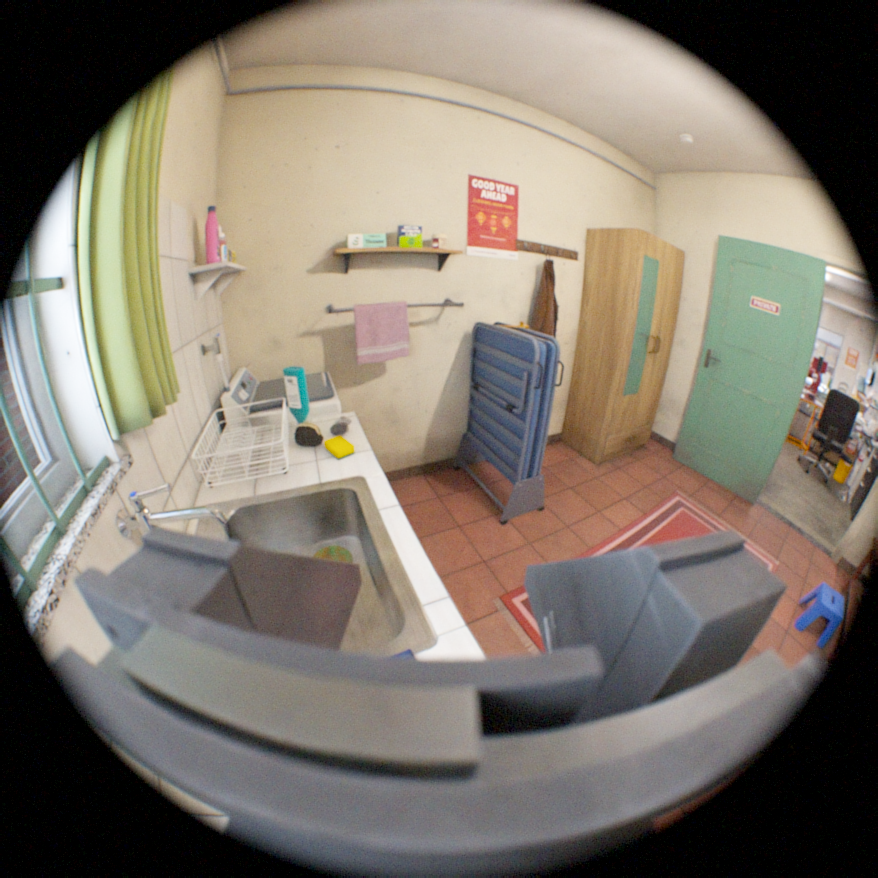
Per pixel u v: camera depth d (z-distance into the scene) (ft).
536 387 4.895
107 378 1.188
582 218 6.313
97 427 1.220
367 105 3.630
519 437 5.651
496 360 5.895
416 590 1.879
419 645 1.518
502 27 2.065
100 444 1.261
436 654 1.481
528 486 5.931
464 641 1.555
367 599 2.402
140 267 1.278
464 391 7.138
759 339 5.130
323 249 4.703
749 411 5.794
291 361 5.336
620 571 0.180
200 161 2.472
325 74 3.003
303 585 0.239
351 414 4.259
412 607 1.754
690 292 6.983
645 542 5.368
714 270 6.034
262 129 3.195
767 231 4.129
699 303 6.816
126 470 1.380
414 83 3.628
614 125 4.464
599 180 5.965
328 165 4.007
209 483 2.642
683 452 7.835
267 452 3.318
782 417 4.954
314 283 4.911
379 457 6.974
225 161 3.226
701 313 6.849
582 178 5.794
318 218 4.412
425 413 6.974
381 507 2.600
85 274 0.874
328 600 0.293
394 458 7.146
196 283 3.001
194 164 2.309
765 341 4.994
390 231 5.006
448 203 5.128
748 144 2.746
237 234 3.955
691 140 3.697
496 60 2.979
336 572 0.327
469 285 6.077
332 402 4.297
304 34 1.934
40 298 0.731
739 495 6.311
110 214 0.843
